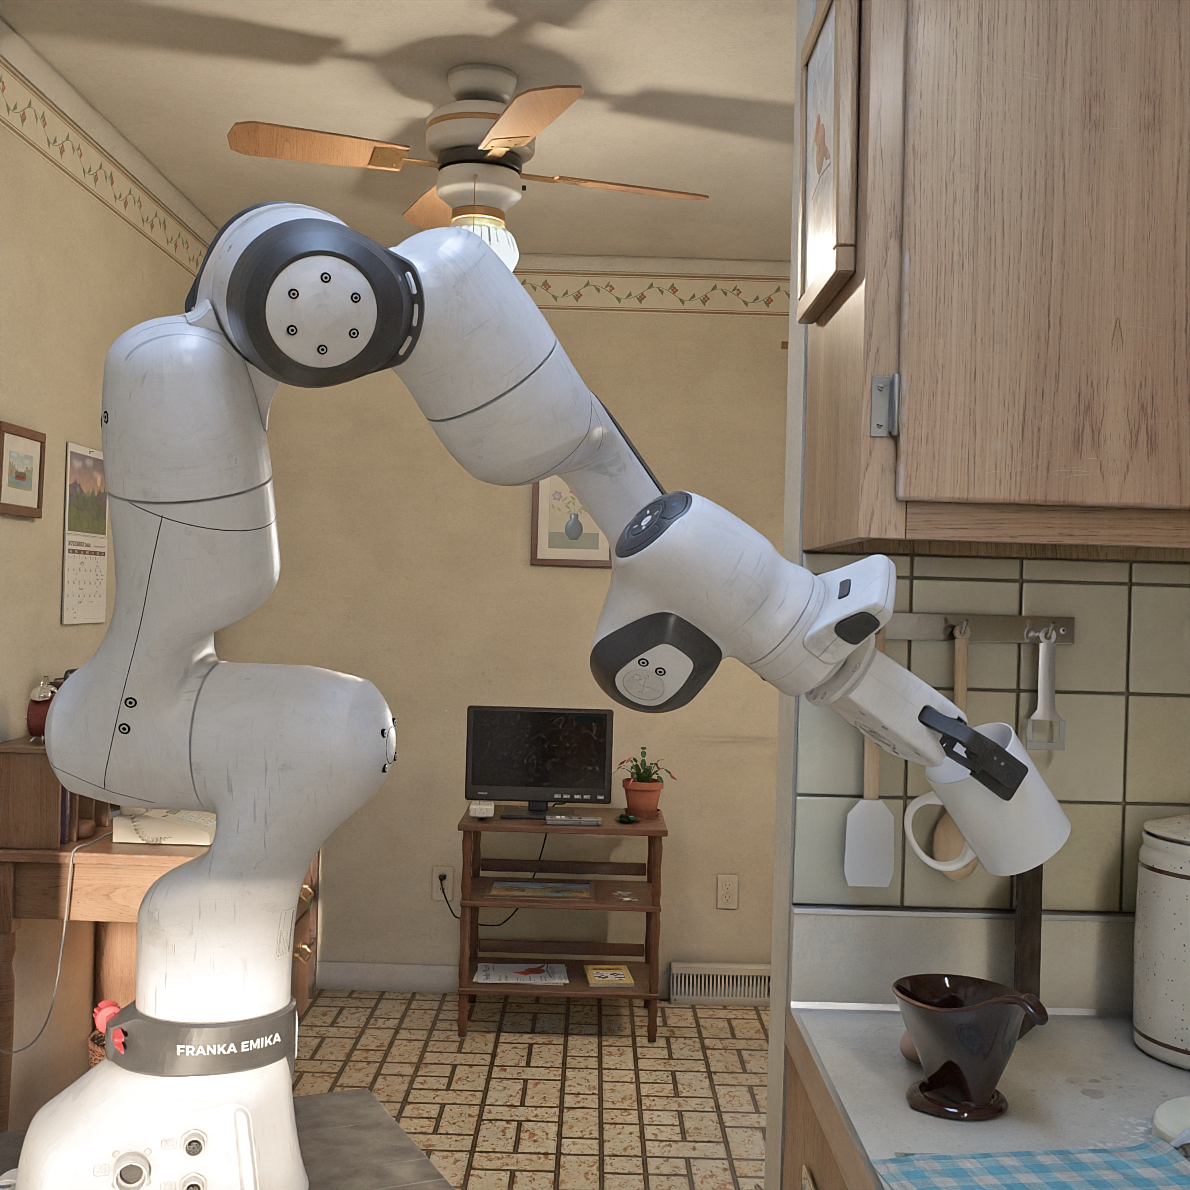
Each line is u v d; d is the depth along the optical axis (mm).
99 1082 968
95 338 3447
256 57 2938
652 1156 3291
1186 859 1232
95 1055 3123
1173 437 1087
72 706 981
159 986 969
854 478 1129
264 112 3280
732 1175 3193
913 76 1090
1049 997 1387
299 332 840
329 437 4616
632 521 1069
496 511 4614
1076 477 1088
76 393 3333
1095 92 1089
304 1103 1198
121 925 3557
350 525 4615
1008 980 1387
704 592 1028
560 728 4291
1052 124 1089
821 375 1313
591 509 1142
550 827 4115
